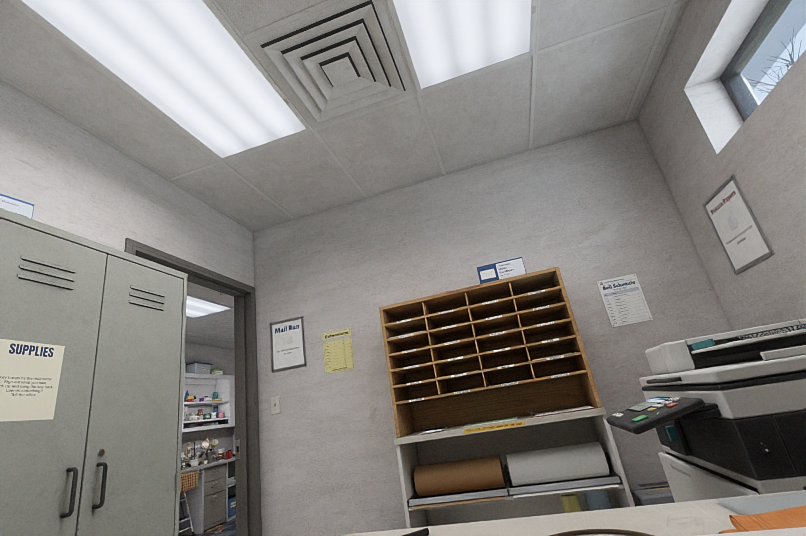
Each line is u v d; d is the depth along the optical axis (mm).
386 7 1577
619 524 422
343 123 2159
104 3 1401
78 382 1246
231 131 2080
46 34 1474
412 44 1754
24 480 1057
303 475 2462
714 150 1839
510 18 1708
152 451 1433
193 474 4866
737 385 868
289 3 1506
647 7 1767
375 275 2725
